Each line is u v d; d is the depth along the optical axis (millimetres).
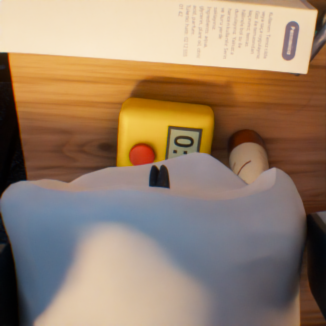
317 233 108
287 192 107
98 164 337
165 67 313
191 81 318
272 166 351
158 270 82
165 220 83
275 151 346
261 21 244
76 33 236
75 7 231
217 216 89
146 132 300
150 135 301
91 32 237
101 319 83
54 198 85
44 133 323
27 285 91
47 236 83
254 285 92
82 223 82
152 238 82
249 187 116
